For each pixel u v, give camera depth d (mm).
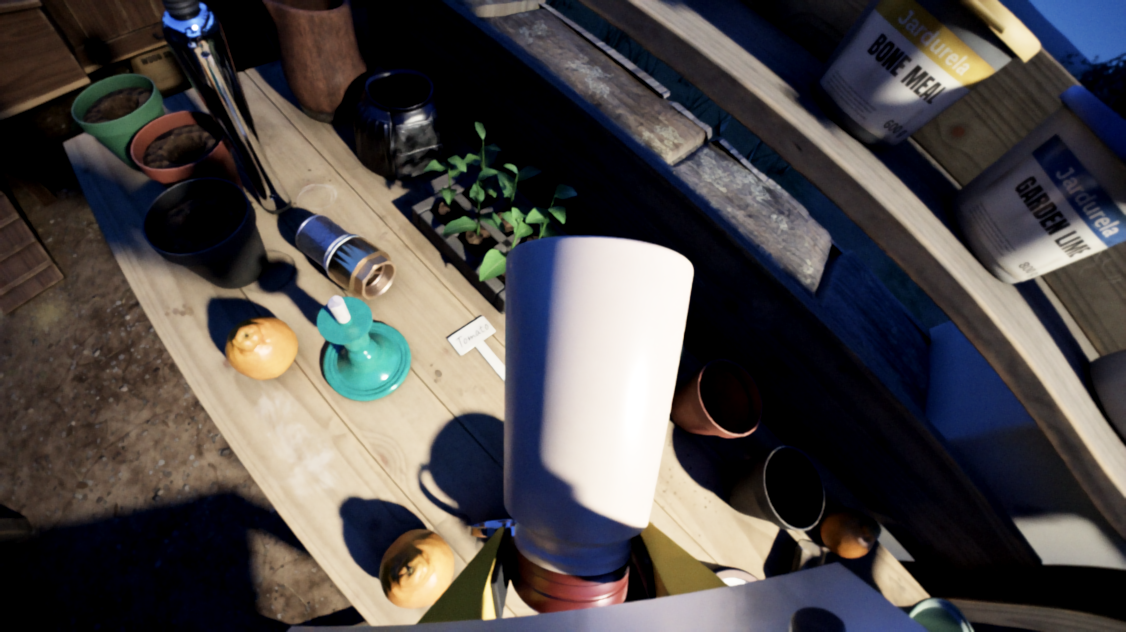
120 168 443
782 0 283
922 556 525
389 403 418
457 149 619
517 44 661
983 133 239
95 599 765
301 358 412
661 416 99
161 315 386
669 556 93
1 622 669
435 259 515
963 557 465
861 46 198
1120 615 290
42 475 833
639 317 91
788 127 214
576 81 668
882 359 544
